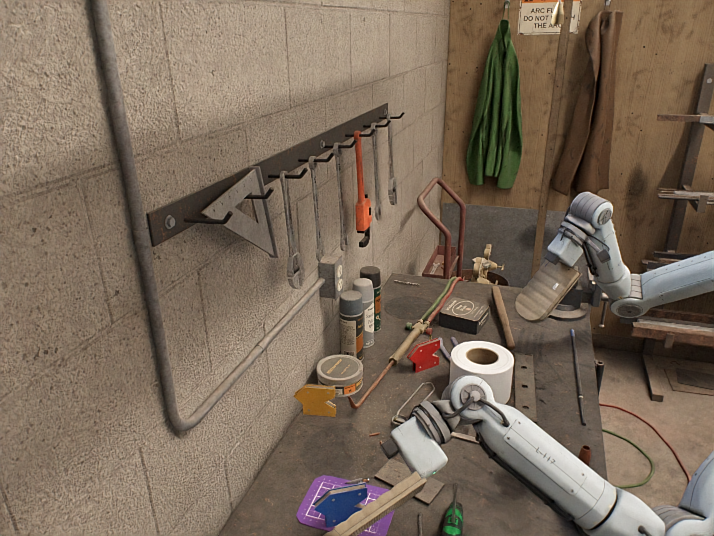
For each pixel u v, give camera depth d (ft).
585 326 5.710
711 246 9.337
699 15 8.184
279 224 3.957
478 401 2.750
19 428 2.050
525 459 2.701
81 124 2.167
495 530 3.423
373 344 5.456
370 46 5.468
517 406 4.506
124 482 2.653
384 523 3.474
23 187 1.954
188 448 3.152
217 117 3.057
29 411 2.084
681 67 8.501
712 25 8.182
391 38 6.132
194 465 3.234
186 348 3.023
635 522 2.592
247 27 3.252
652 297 4.789
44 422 2.157
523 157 9.733
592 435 4.198
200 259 3.056
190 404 3.121
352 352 5.101
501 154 9.583
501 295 6.398
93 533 2.489
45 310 2.102
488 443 2.771
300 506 3.609
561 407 4.510
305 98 4.141
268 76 3.558
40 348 2.100
